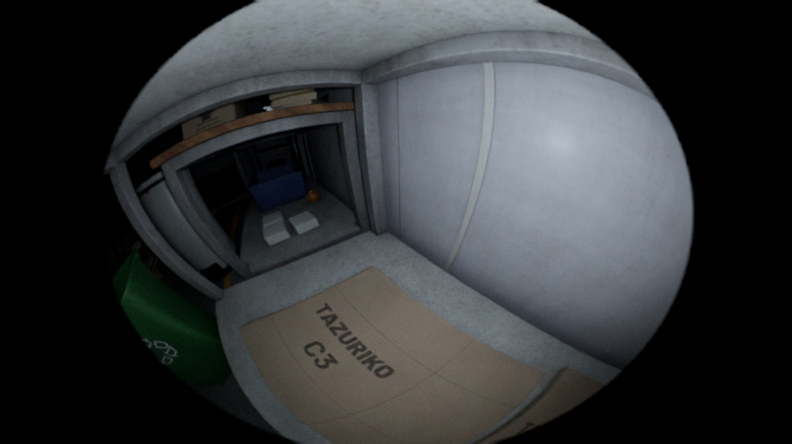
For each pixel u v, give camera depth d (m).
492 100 0.155
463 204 0.309
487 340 0.213
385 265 0.425
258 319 0.220
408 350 0.197
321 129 0.715
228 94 0.105
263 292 0.311
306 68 0.153
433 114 0.251
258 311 0.255
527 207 0.207
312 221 0.615
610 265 0.097
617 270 0.084
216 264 0.493
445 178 0.313
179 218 0.302
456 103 0.205
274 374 0.102
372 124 0.322
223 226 0.908
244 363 0.105
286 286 0.343
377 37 0.086
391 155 0.405
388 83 0.271
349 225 0.651
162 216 0.216
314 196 0.819
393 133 0.357
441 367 0.157
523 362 0.133
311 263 0.424
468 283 0.398
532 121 0.138
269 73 0.124
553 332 0.188
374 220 0.505
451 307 0.303
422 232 0.462
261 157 1.759
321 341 0.203
